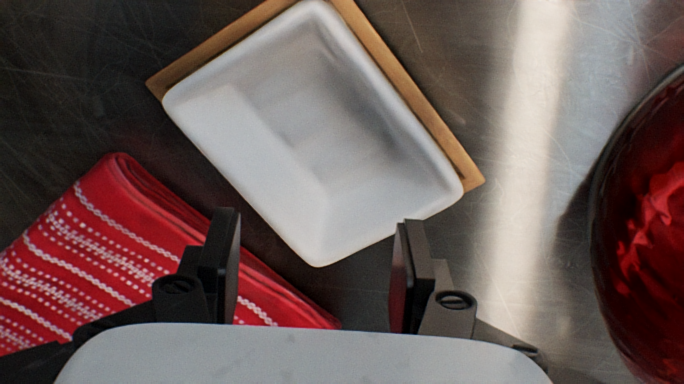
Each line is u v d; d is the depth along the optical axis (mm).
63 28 397
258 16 344
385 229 388
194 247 238
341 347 172
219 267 215
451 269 462
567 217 434
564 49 380
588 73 386
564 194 426
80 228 445
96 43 400
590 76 387
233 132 378
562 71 386
